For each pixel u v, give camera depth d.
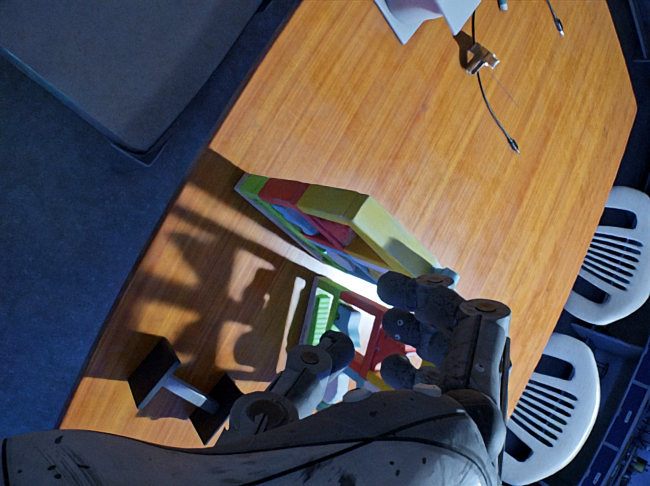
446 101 0.522
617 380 3.086
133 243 1.047
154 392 0.330
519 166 0.662
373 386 0.371
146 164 0.637
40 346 0.956
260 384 0.456
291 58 0.383
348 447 0.063
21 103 0.813
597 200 0.916
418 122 0.501
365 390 0.075
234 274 0.405
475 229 0.626
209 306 0.397
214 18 0.627
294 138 0.407
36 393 0.970
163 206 1.072
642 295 1.096
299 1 0.377
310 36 0.389
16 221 0.866
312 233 0.345
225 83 1.086
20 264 0.891
